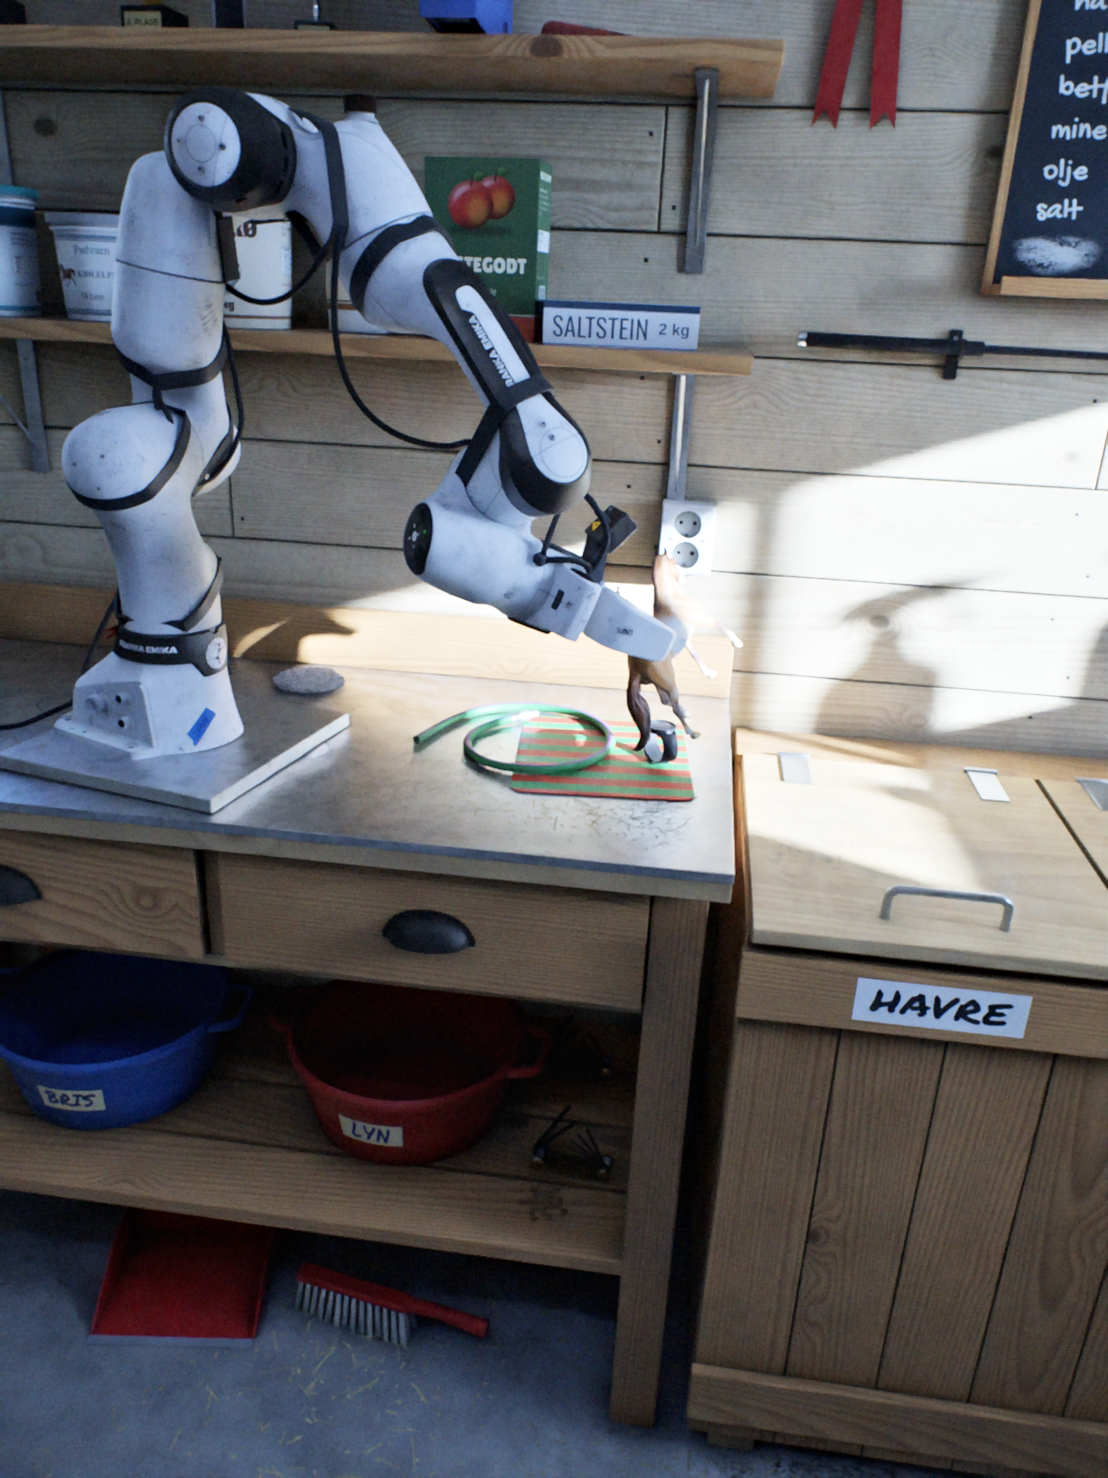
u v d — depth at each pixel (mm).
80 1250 1689
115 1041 1709
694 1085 1893
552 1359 1549
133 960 1760
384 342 1301
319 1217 1407
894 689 1595
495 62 1206
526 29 1356
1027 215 1346
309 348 1315
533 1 1344
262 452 1592
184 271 1112
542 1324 1601
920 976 1110
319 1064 1627
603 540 1167
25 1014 1650
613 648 1143
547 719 1494
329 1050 1654
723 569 1565
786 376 1461
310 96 1420
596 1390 1508
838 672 1597
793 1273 1292
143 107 1446
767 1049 1184
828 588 1555
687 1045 1232
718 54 1150
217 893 1248
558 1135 1490
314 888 1207
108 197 1493
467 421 1537
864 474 1494
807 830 1324
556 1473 1399
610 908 1167
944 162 1348
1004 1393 1316
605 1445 1436
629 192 1406
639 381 1488
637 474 1533
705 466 1522
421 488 1580
